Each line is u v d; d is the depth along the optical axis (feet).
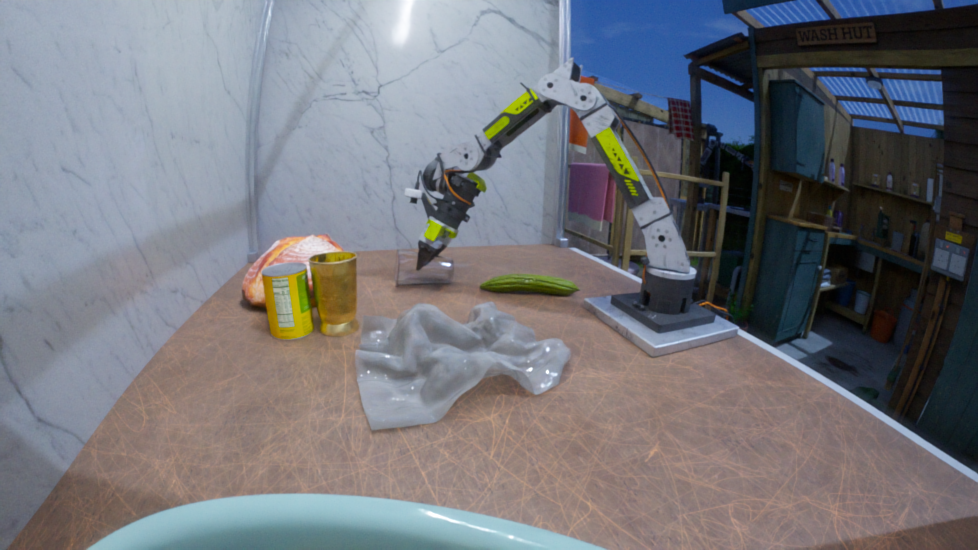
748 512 0.717
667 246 1.860
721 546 0.633
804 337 7.428
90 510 0.392
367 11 2.829
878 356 5.878
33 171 0.412
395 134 3.310
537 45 3.417
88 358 0.735
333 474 0.908
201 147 1.876
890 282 6.984
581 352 1.723
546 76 1.928
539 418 1.244
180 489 0.657
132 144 1.039
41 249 0.492
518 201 3.860
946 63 1.585
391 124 3.270
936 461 0.502
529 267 3.138
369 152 3.286
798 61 4.769
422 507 0.485
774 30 5.090
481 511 0.840
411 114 3.296
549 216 4.009
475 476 0.968
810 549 0.502
